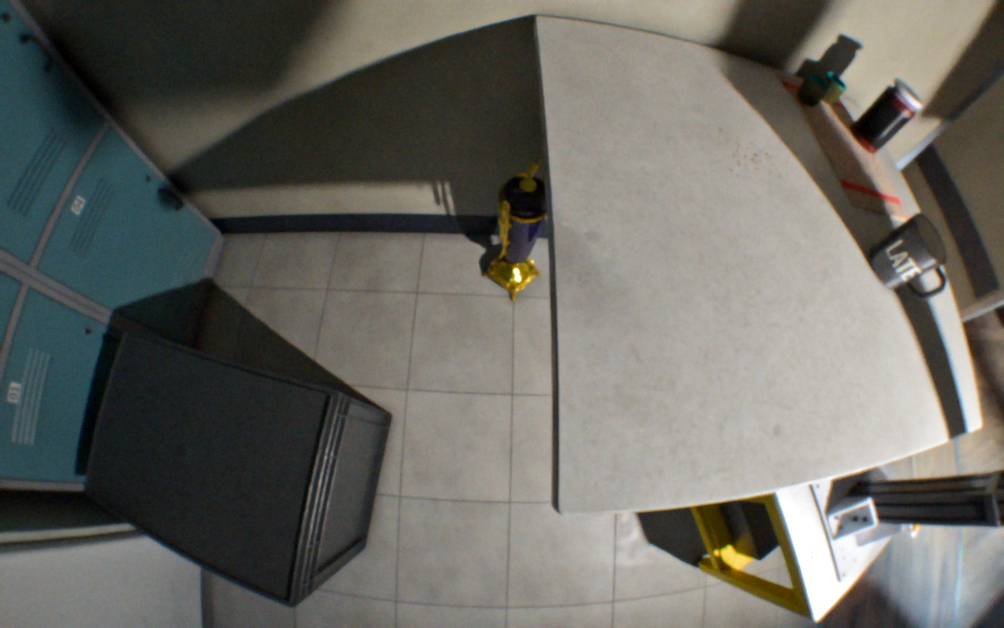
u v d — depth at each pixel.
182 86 0.594
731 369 0.314
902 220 0.416
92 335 0.613
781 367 0.316
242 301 1.096
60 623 0.277
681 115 0.440
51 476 0.444
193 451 0.543
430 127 0.789
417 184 0.984
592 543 0.887
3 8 0.206
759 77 0.509
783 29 0.459
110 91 0.541
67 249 0.525
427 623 0.792
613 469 0.281
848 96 0.541
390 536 0.876
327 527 0.618
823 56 0.479
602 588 0.840
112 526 0.514
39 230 0.441
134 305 0.758
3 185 0.332
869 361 0.322
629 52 0.492
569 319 0.326
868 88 0.502
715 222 0.375
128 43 0.450
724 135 0.433
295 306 1.098
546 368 1.061
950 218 1.039
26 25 0.269
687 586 0.836
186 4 0.423
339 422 0.610
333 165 0.899
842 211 0.404
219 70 0.580
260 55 0.568
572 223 0.363
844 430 0.292
